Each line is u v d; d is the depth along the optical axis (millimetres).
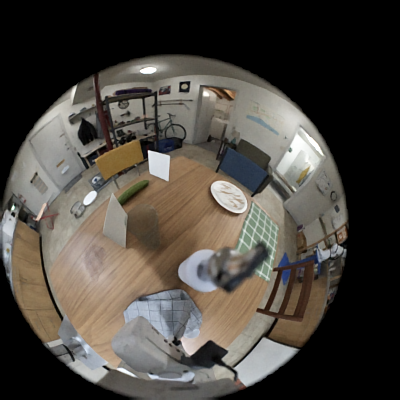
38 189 699
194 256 126
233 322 197
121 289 242
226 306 227
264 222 366
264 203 1467
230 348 478
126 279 257
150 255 293
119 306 216
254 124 811
